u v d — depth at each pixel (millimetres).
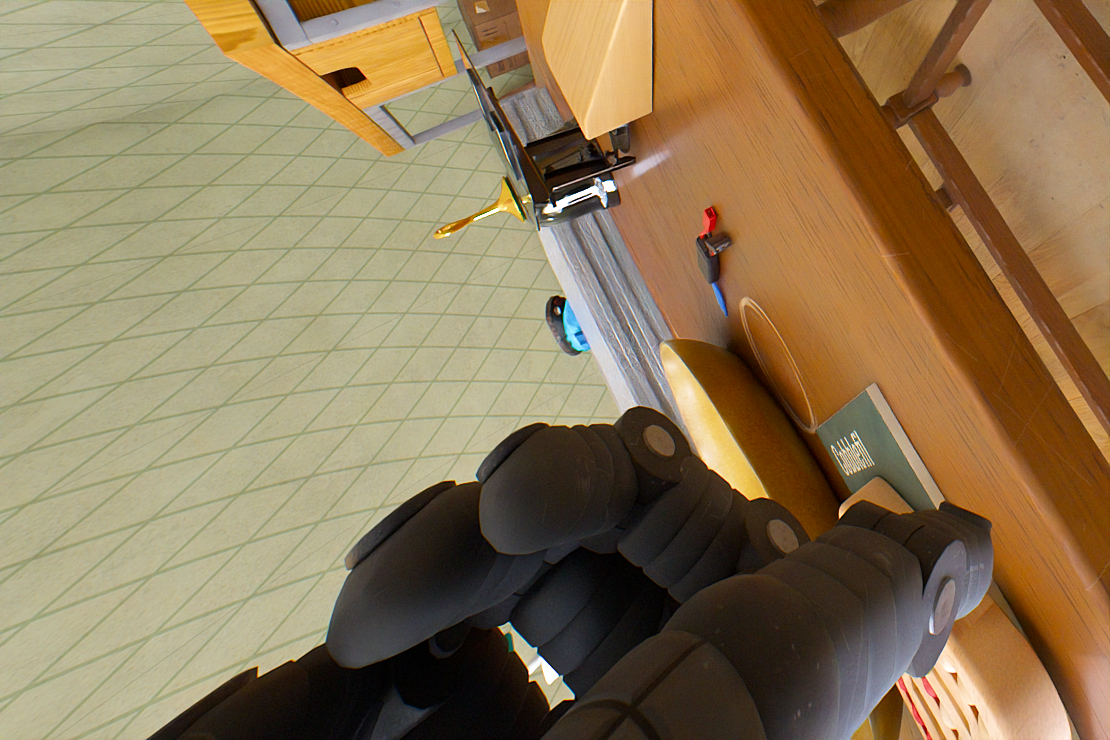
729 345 460
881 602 98
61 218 2784
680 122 349
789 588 89
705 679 76
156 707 2425
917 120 1489
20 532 2513
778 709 79
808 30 240
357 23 961
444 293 2895
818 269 267
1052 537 196
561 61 355
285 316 2747
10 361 2638
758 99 252
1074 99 1344
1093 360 1371
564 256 670
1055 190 1490
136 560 2502
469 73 454
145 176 2859
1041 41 1356
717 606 84
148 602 2478
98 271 2735
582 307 753
